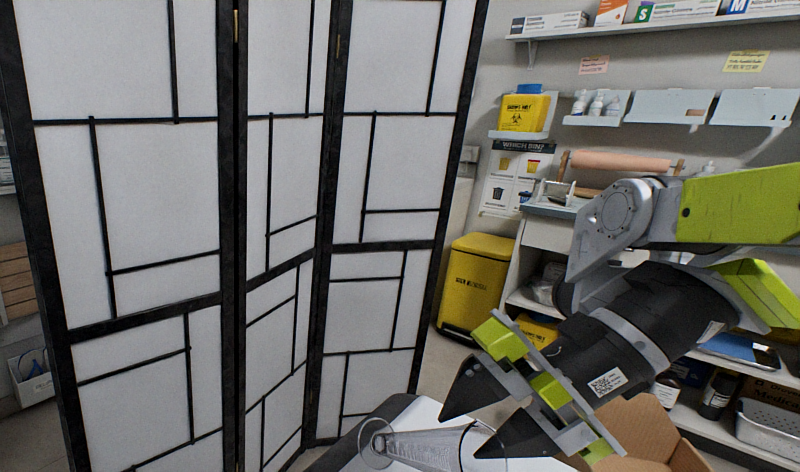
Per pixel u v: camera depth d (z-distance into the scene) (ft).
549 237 6.031
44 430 5.790
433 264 4.742
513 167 7.612
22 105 2.250
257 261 3.639
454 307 7.885
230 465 4.079
